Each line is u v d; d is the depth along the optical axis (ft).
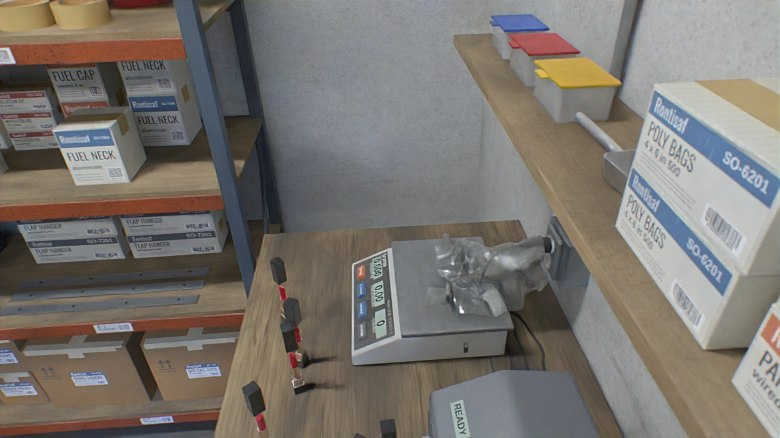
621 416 2.854
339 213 6.487
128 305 5.126
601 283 1.401
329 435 2.845
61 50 3.577
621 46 2.504
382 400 3.029
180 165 4.665
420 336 3.092
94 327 5.048
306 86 5.535
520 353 3.306
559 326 3.497
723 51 1.885
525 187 4.389
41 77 5.275
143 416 5.890
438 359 3.277
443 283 3.448
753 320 1.101
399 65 5.482
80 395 5.840
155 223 5.561
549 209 3.826
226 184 4.267
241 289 5.325
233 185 4.277
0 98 4.698
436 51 5.428
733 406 1.030
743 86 1.259
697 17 2.020
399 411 2.964
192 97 5.141
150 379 5.981
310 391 3.091
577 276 3.152
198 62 3.692
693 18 2.044
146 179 4.458
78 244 5.639
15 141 4.935
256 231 6.196
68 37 3.545
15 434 5.882
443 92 5.689
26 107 4.766
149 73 4.611
